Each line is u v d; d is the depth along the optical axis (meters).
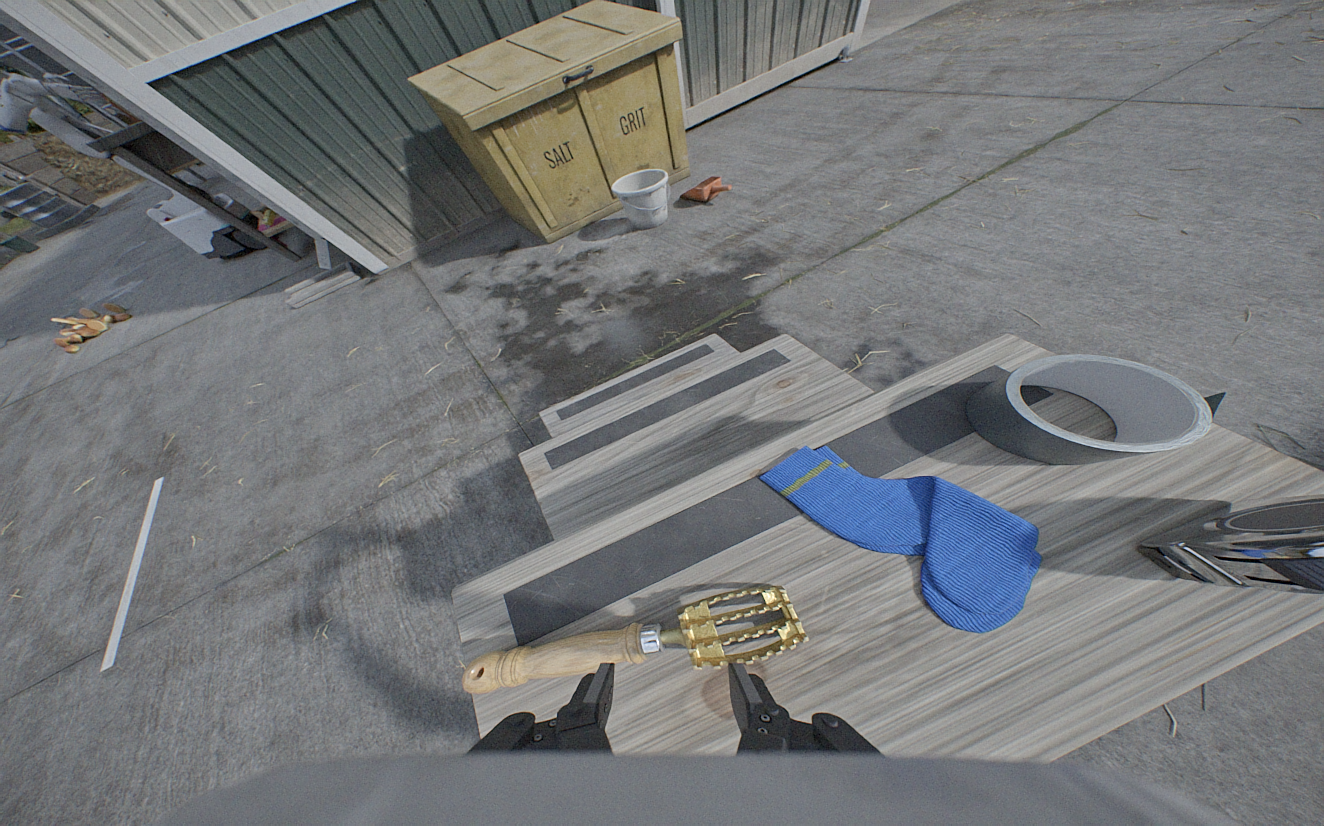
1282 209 0.920
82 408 1.897
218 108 1.283
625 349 1.188
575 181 1.554
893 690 0.179
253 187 1.479
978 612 0.184
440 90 1.275
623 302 1.338
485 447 1.081
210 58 1.196
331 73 1.345
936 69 1.869
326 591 0.923
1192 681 0.158
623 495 0.478
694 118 2.100
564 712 0.108
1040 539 0.200
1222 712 0.491
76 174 7.910
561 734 0.097
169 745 0.791
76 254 4.597
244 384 1.643
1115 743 0.497
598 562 0.247
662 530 0.250
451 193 1.859
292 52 1.258
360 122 1.485
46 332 2.873
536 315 1.420
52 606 1.117
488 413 1.163
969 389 0.257
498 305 1.529
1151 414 0.203
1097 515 0.200
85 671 0.952
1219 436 0.208
